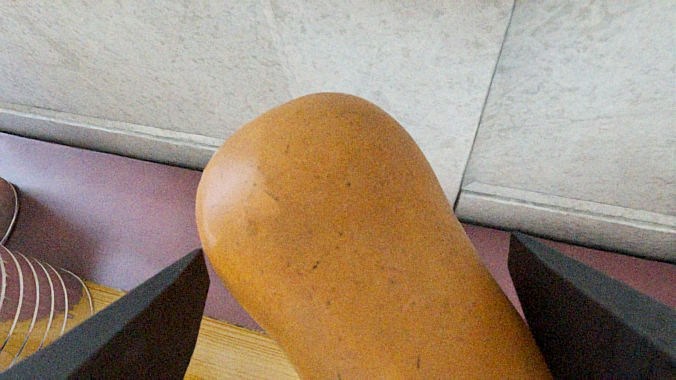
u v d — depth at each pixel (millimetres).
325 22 168
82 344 64
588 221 248
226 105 261
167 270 87
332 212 75
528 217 265
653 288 252
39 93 324
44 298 254
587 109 179
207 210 86
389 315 75
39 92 323
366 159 79
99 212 339
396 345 74
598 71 161
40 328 246
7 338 226
